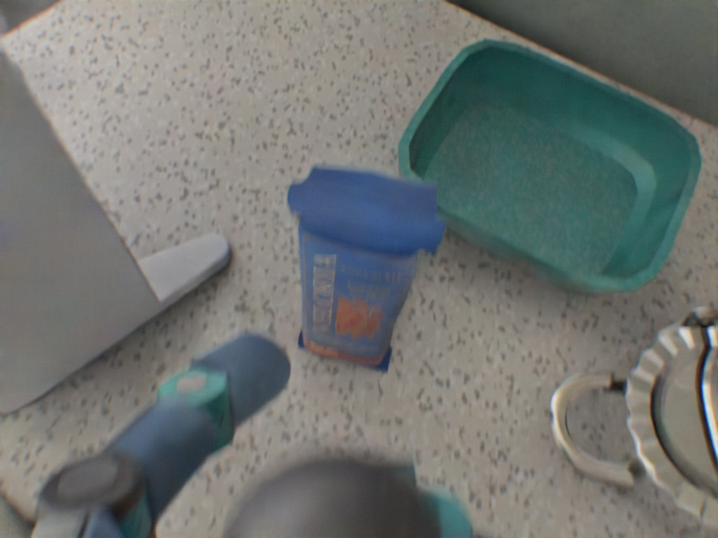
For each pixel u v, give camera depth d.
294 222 0.272
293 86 0.303
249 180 0.279
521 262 0.254
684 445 0.233
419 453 0.235
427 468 0.233
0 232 0.151
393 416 0.240
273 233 0.269
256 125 0.292
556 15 0.328
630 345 0.257
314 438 0.234
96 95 0.292
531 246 0.242
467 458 0.236
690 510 0.213
